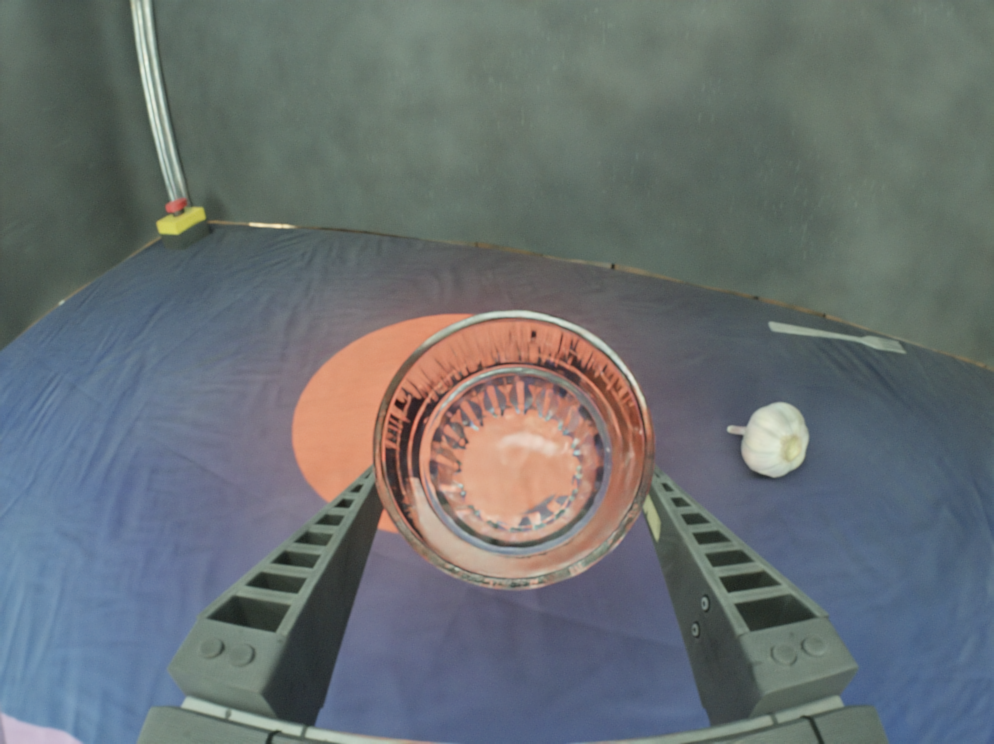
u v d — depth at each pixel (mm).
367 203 643
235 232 717
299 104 571
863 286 456
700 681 73
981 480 286
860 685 185
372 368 417
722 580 78
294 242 658
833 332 469
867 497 291
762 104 390
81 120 497
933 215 364
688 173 469
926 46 267
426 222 626
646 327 467
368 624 237
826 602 232
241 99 586
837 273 465
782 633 60
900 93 314
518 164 538
